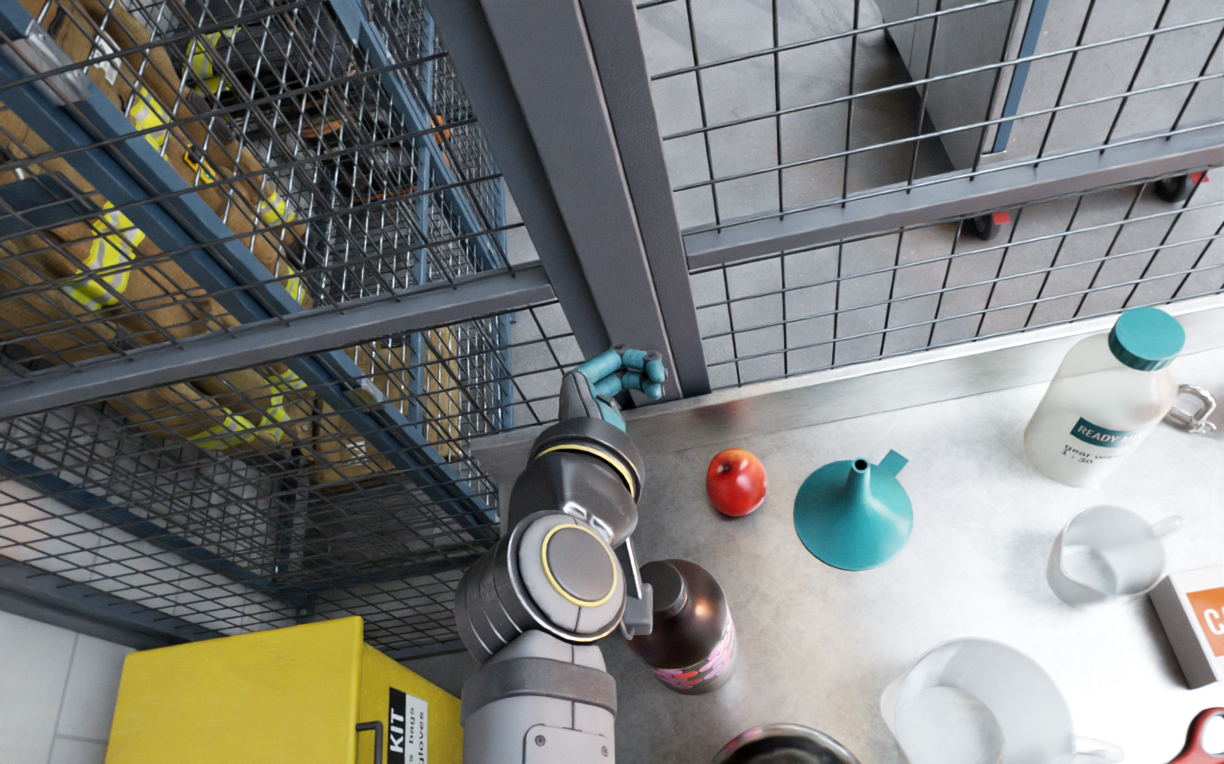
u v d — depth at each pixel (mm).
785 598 757
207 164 1385
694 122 2382
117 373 668
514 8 409
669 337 711
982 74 1588
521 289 629
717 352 1966
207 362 660
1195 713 647
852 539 744
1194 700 651
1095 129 1651
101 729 1220
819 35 2474
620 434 424
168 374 668
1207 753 622
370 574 1704
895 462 799
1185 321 742
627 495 402
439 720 1439
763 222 617
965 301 1907
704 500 822
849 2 2527
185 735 1125
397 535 1879
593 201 539
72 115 655
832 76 2372
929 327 1890
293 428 1503
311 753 1080
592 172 516
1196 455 750
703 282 2080
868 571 755
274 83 1512
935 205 597
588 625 334
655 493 836
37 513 1183
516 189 534
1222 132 580
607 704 320
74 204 744
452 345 1827
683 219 2199
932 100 1909
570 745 299
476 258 1912
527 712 300
